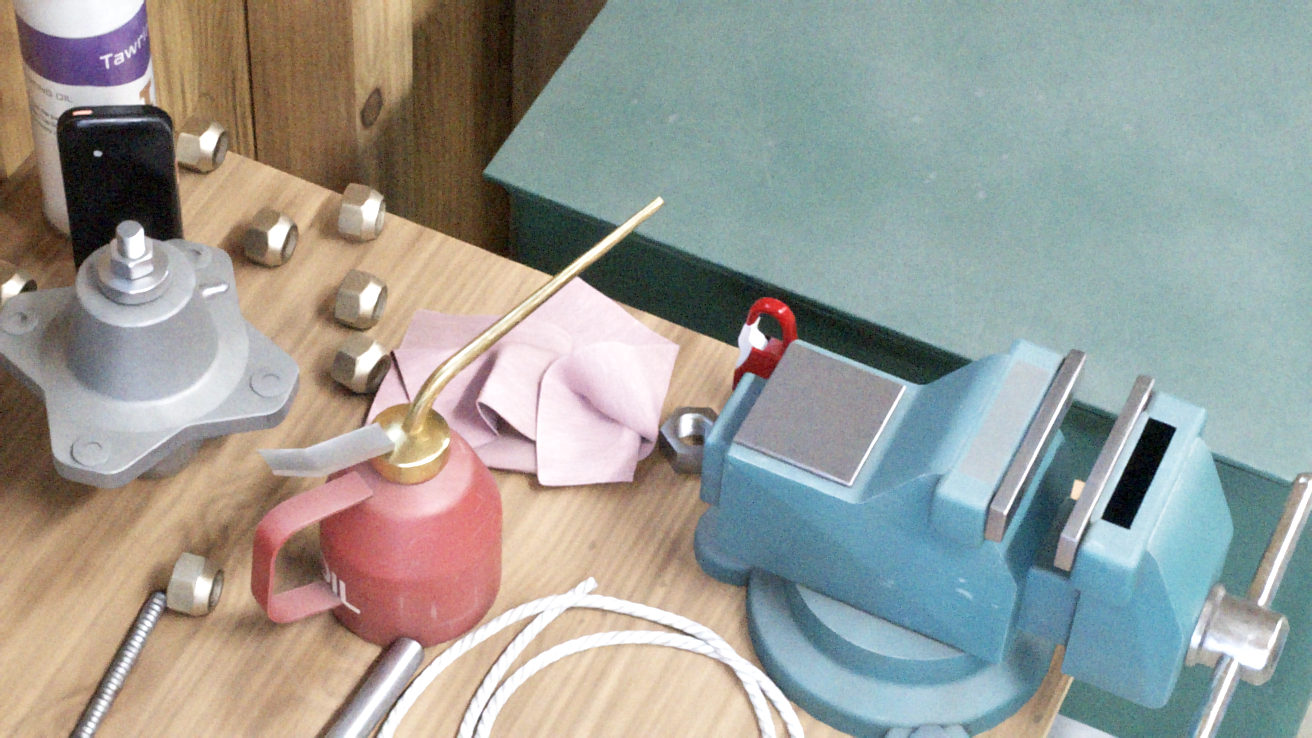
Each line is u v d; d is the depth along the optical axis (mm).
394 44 2066
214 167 1610
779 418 1370
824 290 1591
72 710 1393
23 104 1798
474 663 1422
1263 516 1565
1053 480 1363
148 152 1475
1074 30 1732
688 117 1669
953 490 1297
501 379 1503
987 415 1325
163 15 1928
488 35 2497
